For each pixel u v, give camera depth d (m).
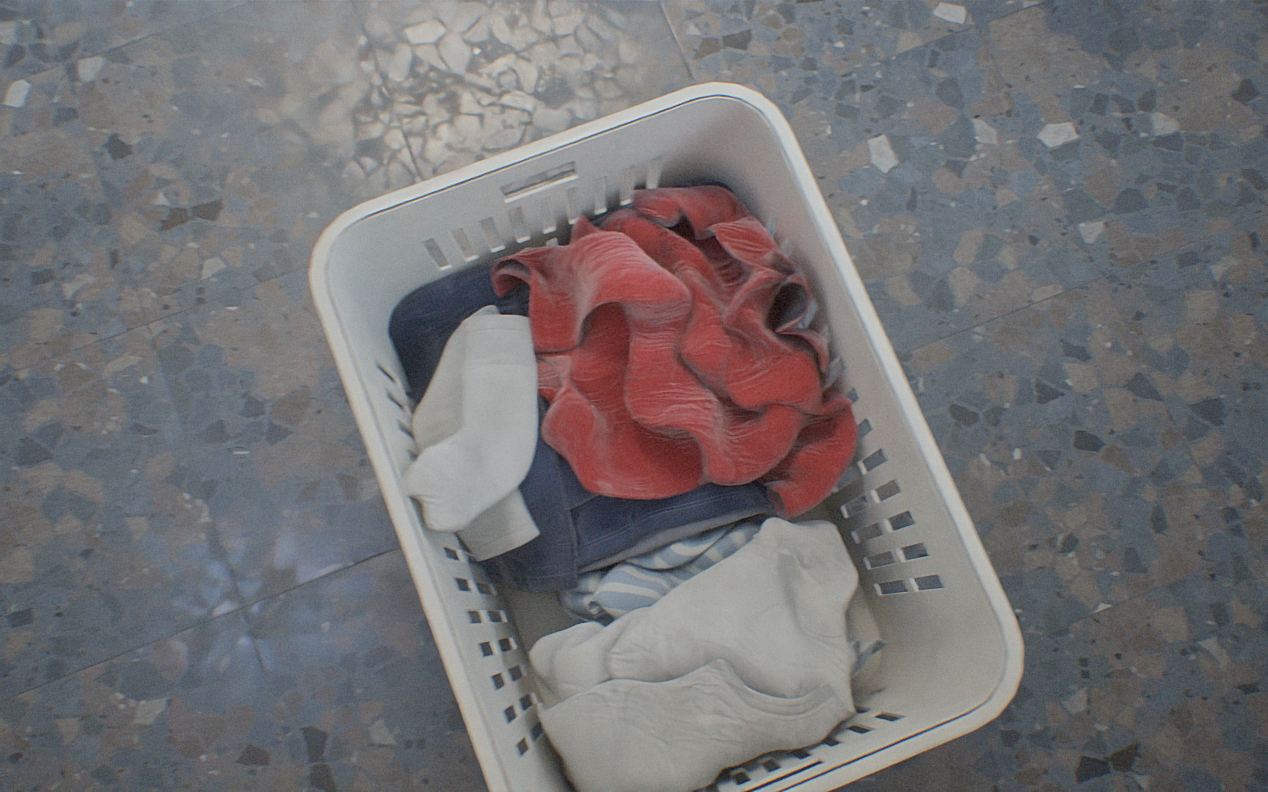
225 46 1.415
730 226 1.183
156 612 1.276
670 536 1.170
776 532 1.136
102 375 1.329
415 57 1.416
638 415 1.146
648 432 1.180
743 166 1.200
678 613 1.103
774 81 1.417
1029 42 1.432
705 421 1.134
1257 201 1.394
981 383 1.343
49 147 1.385
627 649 1.100
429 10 1.429
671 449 1.177
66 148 1.385
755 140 1.156
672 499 1.177
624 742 1.102
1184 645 1.285
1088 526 1.310
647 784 1.105
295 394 1.328
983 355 1.349
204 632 1.272
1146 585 1.298
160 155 1.385
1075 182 1.395
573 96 1.409
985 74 1.423
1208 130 1.412
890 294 1.363
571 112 1.404
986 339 1.353
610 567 1.209
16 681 1.258
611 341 1.163
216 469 1.309
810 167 1.394
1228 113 1.417
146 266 1.357
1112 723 1.266
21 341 1.336
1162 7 1.445
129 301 1.348
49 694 1.256
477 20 1.427
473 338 1.171
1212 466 1.327
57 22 1.419
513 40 1.423
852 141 1.402
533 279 1.181
